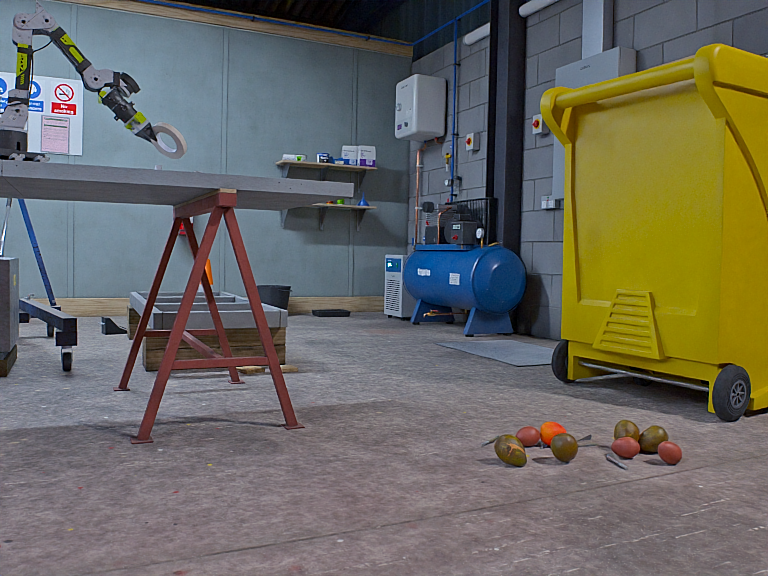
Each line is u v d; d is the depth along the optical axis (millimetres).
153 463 1686
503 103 4860
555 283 4460
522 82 4751
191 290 1909
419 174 6234
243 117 5702
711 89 2128
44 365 3027
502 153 4874
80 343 3760
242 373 2979
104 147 5231
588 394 2693
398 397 2561
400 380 2910
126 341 3897
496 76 4933
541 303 4596
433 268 4890
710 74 2102
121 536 1246
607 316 2638
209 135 5585
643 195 2514
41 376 2767
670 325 2401
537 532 1319
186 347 3026
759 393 2354
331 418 2208
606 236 2677
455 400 2531
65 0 5021
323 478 1614
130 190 1999
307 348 3813
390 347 3939
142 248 5403
